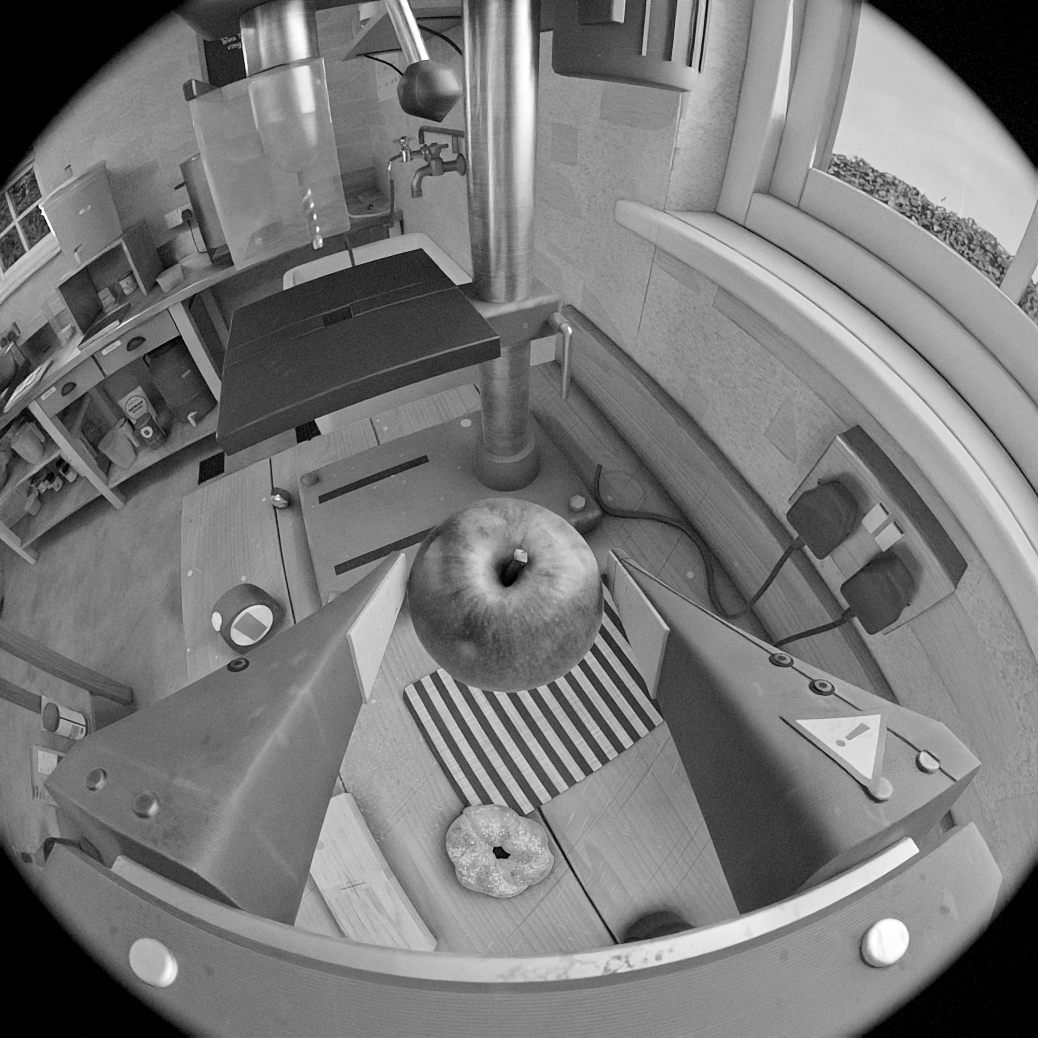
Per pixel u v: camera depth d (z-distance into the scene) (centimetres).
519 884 26.9
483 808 31.0
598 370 55.7
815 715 5.3
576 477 48.8
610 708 37.8
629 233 41.1
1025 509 15.0
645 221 33.8
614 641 41.5
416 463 49.5
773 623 40.4
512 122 18.3
